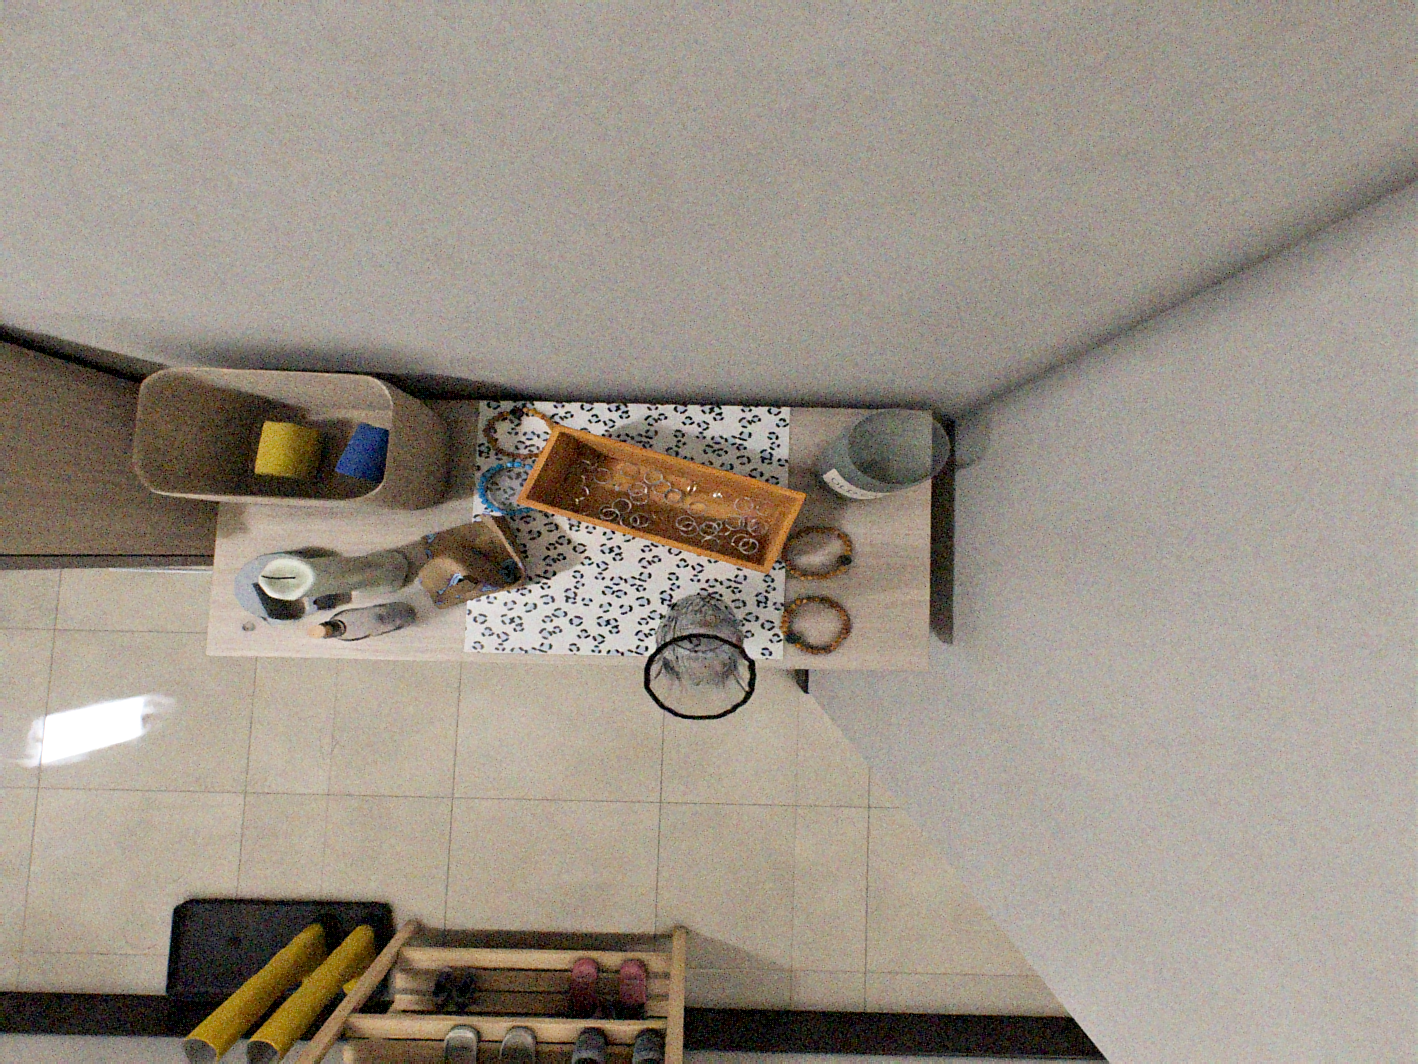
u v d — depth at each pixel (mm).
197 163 197
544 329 336
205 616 1278
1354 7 133
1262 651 237
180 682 1269
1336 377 214
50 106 172
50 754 1260
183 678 1269
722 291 283
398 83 161
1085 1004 333
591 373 417
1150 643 296
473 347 369
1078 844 344
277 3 138
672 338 346
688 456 467
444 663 1271
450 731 1262
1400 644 191
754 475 466
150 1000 1212
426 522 467
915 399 466
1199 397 272
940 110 166
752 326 325
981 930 1235
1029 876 392
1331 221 215
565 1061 973
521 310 311
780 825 1249
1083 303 287
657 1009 1141
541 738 1260
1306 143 176
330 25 143
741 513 453
